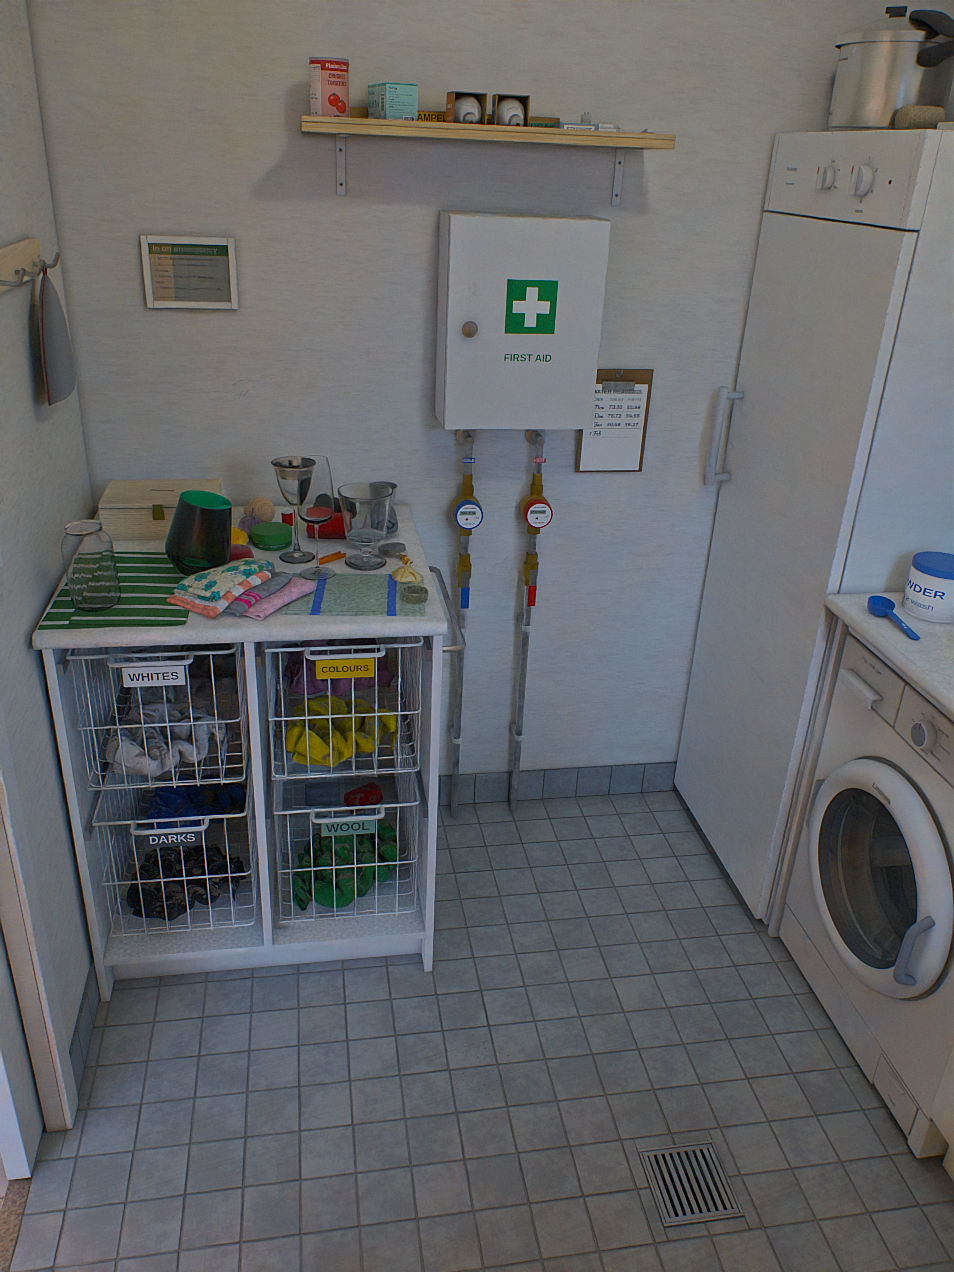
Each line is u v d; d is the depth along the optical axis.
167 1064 1.984
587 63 2.045
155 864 2.192
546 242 2.041
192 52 1.923
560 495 2.457
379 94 1.884
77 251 2.043
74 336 2.113
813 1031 2.129
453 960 2.273
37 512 1.797
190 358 2.171
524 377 2.157
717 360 2.371
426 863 2.117
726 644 2.491
